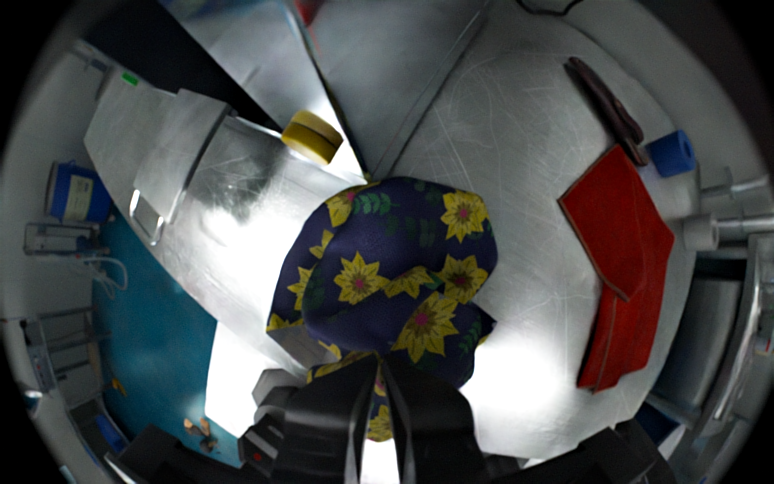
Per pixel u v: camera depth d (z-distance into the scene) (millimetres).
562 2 207
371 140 117
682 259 205
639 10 110
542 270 211
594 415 203
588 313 208
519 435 205
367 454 399
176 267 219
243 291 216
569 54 218
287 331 210
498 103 217
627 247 200
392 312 129
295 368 213
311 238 188
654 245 204
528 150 215
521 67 218
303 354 204
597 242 208
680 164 162
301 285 205
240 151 221
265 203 218
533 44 219
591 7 177
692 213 206
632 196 191
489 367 209
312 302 170
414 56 100
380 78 83
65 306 658
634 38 166
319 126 93
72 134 472
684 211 207
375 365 114
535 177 214
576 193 210
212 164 221
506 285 212
